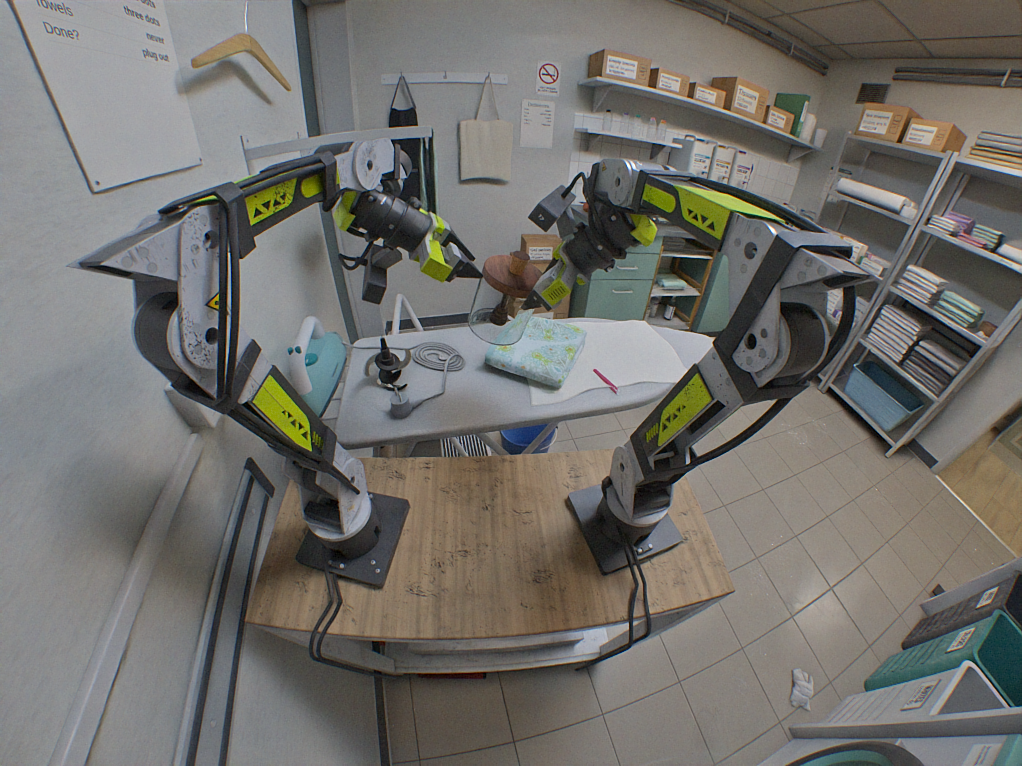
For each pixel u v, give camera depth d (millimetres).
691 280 2409
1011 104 815
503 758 718
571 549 473
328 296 1096
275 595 370
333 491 356
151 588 241
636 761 704
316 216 966
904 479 1523
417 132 583
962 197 1185
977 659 450
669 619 527
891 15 916
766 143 2096
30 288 153
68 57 144
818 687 797
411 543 464
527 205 2131
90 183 198
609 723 801
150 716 181
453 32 1348
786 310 195
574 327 830
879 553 1177
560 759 719
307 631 348
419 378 731
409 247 419
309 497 391
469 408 670
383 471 558
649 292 2163
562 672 936
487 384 728
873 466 1618
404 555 448
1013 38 638
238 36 349
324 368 677
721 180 1962
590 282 2015
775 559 1227
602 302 2129
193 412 354
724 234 222
